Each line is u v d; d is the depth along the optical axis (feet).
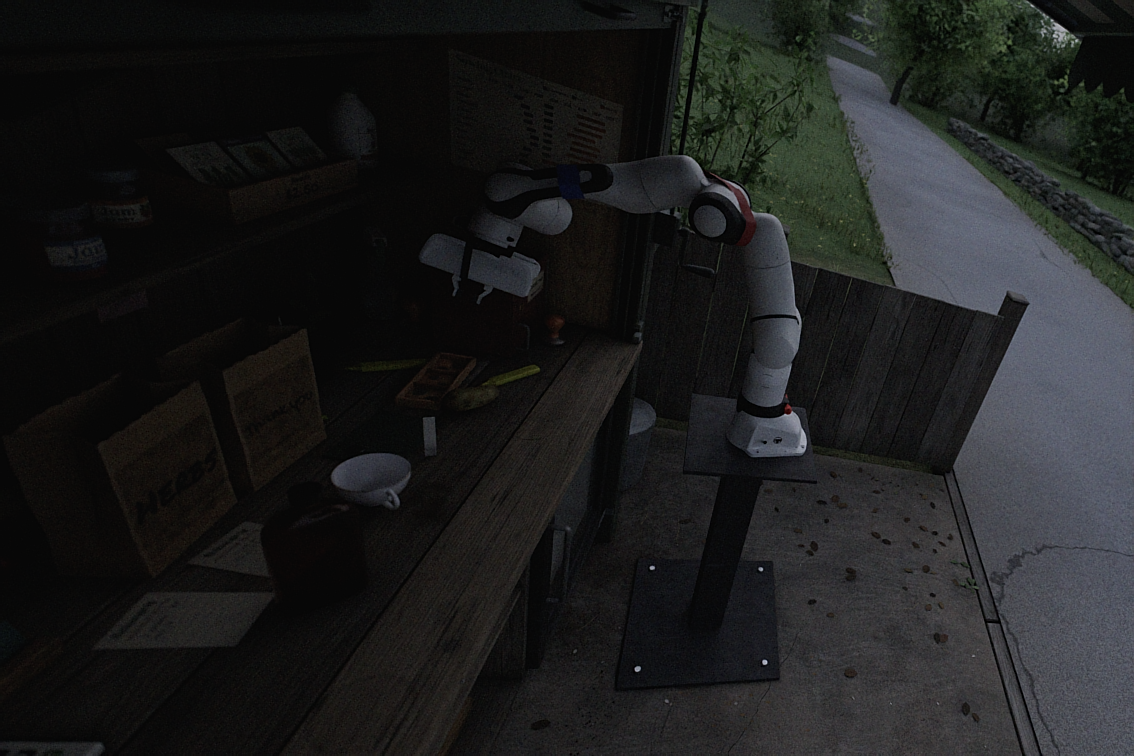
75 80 2.464
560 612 5.389
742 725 5.613
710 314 8.064
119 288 2.529
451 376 4.265
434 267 4.219
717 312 8.067
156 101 3.112
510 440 3.979
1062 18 4.856
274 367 3.036
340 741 2.362
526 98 4.429
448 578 3.057
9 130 2.553
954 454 10.227
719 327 8.186
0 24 0.752
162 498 2.582
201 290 3.610
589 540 6.041
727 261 7.726
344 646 2.643
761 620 6.589
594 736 5.108
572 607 6.002
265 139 3.464
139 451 2.442
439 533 3.263
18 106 2.475
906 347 8.884
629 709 5.386
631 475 7.472
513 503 3.572
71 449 2.303
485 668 4.791
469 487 3.561
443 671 2.694
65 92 2.478
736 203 4.113
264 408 3.030
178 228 2.969
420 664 2.686
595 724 5.188
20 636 2.203
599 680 5.505
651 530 7.149
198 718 2.274
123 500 2.412
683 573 6.749
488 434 3.959
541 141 4.592
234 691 2.379
